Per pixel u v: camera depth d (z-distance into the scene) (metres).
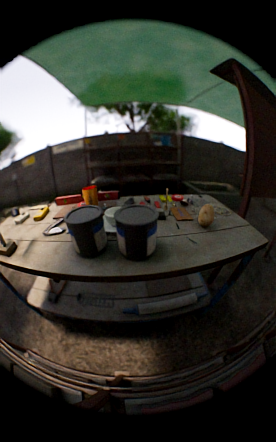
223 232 0.412
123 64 0.707
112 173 3.233
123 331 0.695
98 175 3.235
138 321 0.612
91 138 2.728
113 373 0.346
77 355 0.446
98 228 0.324
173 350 0.505
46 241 0.410
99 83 1.182
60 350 0.443
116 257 0.346
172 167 3.185
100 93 1.589
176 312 0.625
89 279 0.295
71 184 3.280
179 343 0.550
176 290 0.770
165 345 0.558
